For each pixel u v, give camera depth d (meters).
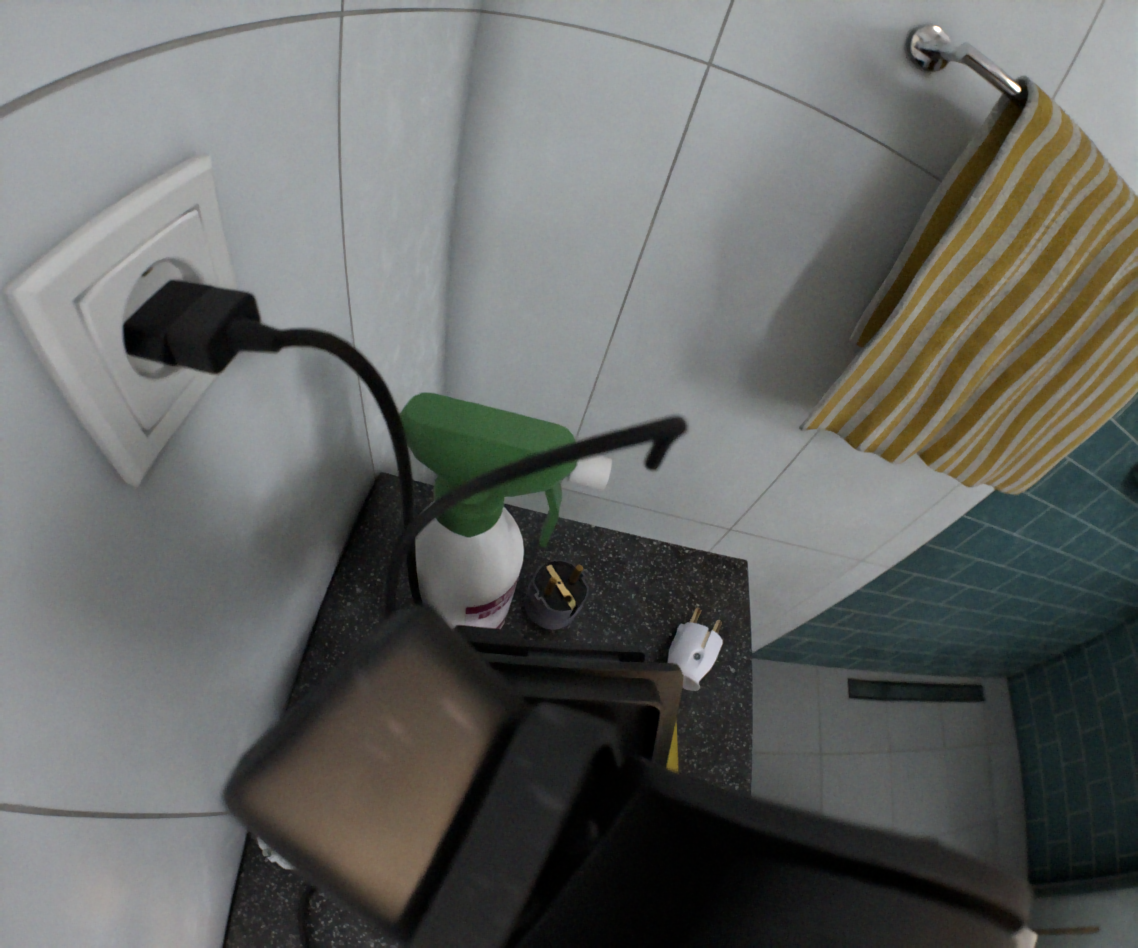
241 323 0.113
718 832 0.073
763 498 0.705
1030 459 0.429
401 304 0.366
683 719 0.350
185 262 0.114
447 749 0.073
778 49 0.263
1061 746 1.032
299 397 0.242
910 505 0.665
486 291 0.493
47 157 0.055
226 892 0.188
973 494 0.618
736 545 0.820
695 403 0.579
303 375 0.240
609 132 0.346
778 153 0.333
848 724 1.209
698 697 0.363
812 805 1.043
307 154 0.169
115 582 0.120
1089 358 0.307
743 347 0.502
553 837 0.062
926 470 0.598
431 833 0.066
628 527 0.819
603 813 0.075
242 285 0.161
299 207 0.181
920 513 0.676
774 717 1.190
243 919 0.186
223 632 0.201
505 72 0.311
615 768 0.101
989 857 0.948
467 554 0.245
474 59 0.302
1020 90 0.176
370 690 0.070
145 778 0.131
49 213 0.063
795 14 0.236
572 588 0.356
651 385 0.567
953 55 0.191
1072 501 0.578
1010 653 1.176
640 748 0.189
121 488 0.119
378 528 0.390
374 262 0.287
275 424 0.223
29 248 0.061
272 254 0.175
